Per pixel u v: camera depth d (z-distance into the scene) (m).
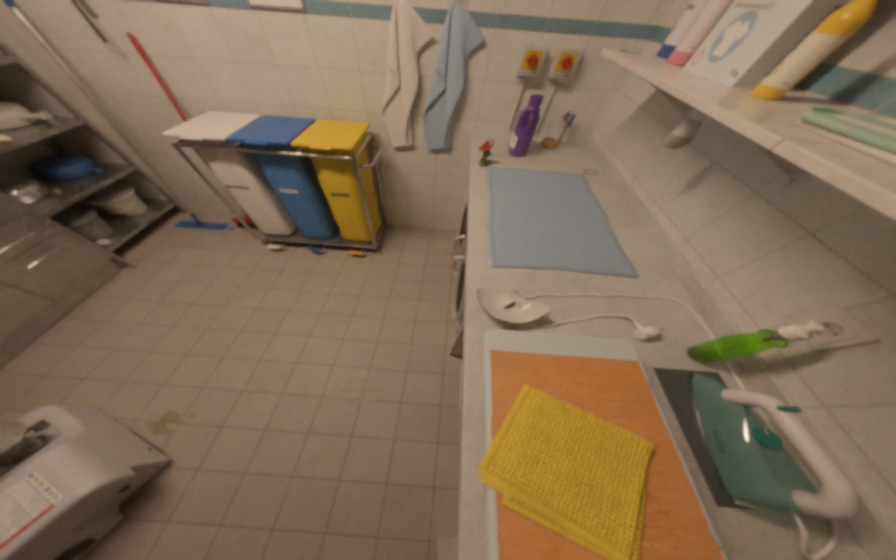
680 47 0.710
